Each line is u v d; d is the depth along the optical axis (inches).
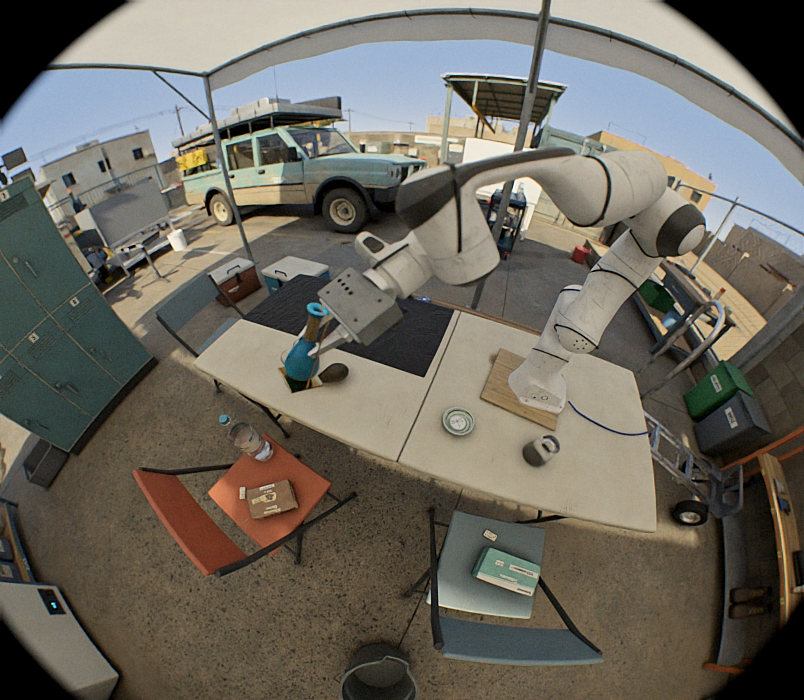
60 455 38.54
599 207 9.09
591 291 17.83
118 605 22.53
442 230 10.59
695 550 32.02
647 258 13.08
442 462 25.51
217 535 19.81
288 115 99.38
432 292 97.85
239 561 17.90
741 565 21.24
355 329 13.75
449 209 9.77
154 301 94.34
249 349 35.11
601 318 17.79
